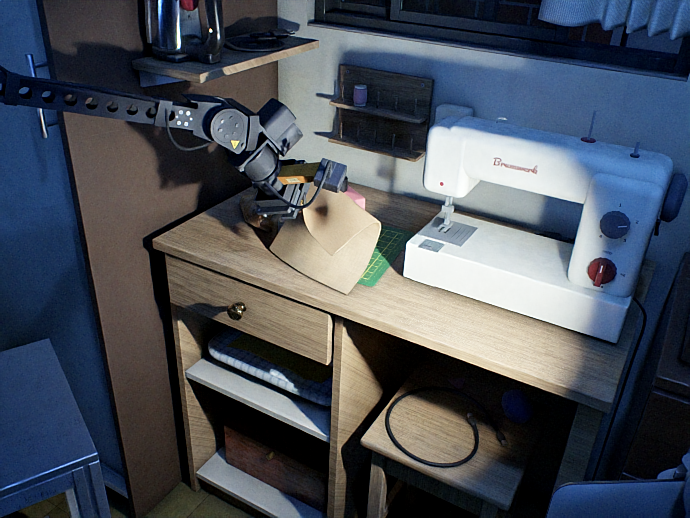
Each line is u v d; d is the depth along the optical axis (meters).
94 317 1.351
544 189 1.021
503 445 1.241
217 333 1.552
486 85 1.323
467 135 1.051
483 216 1.451
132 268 1.317
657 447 0.939
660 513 0.697
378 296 1.139
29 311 1.482
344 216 1.104
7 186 1.310
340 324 1.160
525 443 1.255
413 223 1.398
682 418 0.900
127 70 1.163
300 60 1.522
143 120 0.912
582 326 1.046
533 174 1.018
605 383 0.955
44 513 1.602
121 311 1.325
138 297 1.357
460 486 1.164
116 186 1.217
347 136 1.522
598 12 1.166
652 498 0.684
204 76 1.106
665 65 1.172
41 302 1.437
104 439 1.559
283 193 1.083
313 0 1.469
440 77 1.366
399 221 1.404
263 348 1.479
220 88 1.397
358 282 1.172
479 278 1.107
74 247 1.280
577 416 0.987
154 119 0.919
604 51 1.213
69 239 1.277
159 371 1.490
